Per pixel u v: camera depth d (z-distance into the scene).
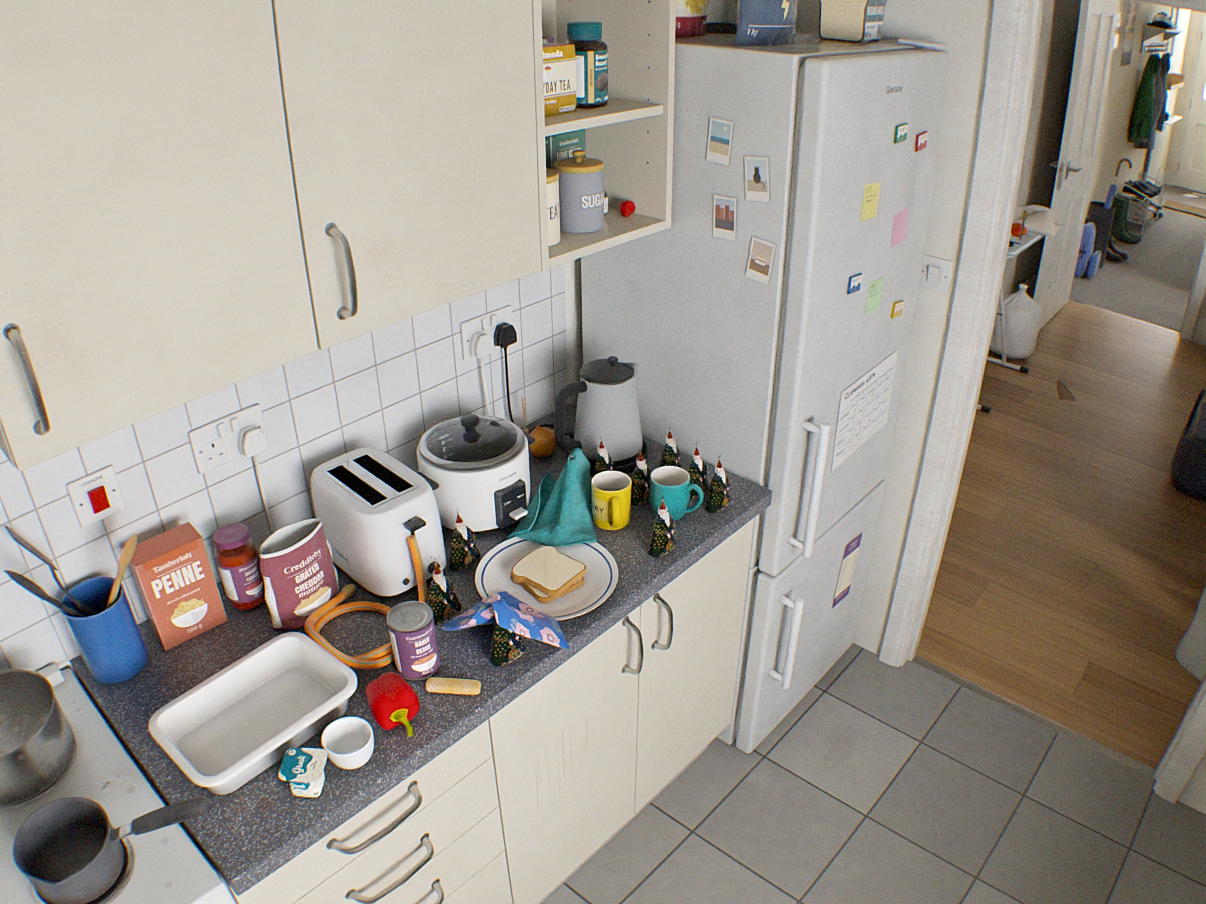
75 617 1.368
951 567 3.089
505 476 1.702
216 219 1.070
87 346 0.996
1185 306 5.511
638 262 1.919
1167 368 4.600
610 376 1.867
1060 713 2.451
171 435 1.449
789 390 1.777
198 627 1.484
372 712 1.304
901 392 2.244
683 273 1.846
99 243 0.964
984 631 2.787
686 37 1.766
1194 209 8.070
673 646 1.872
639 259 1.914
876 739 2.412
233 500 1.590
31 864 1.035
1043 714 2.453
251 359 1.182
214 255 1.086
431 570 1.592
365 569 1.553
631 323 2.007
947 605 2.908
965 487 3.547
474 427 1.737
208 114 1.009
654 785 2.067
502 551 1.680
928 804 2.203
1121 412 4.126
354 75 1.143
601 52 1.579
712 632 1.999
